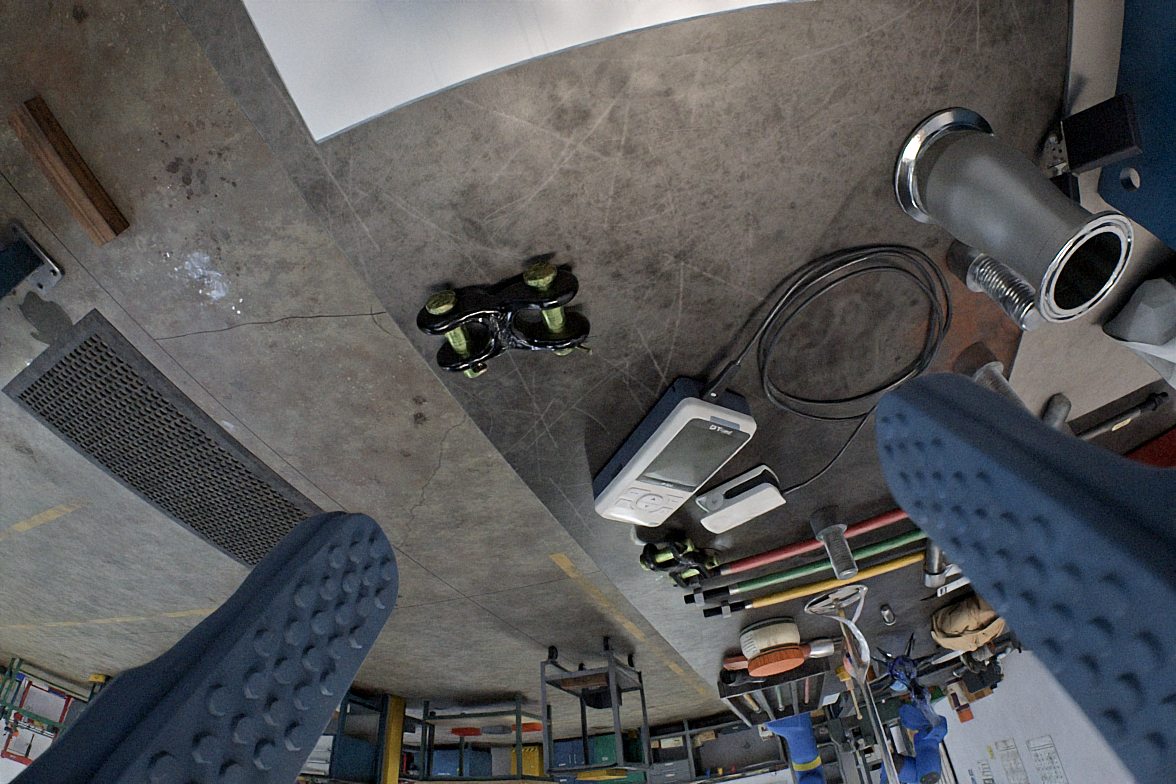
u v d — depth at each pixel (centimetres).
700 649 70.4
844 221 23.6
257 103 17.3
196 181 98.2
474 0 14.7
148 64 78.2
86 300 114.1
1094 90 17.8
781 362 30.1
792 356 29.8
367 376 145.5
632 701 488.3
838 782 527.5
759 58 18.1
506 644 318.3
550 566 237.1
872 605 67.3
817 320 27.9
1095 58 16.7
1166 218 17.4
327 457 169.9
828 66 18.3
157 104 84.3
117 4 68.2
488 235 22.9
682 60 18.1
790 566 51.6
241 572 233.3
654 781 562.6
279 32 14.3
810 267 25.5
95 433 151.0
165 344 128.9
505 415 31.3
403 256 23.2
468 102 18.7
